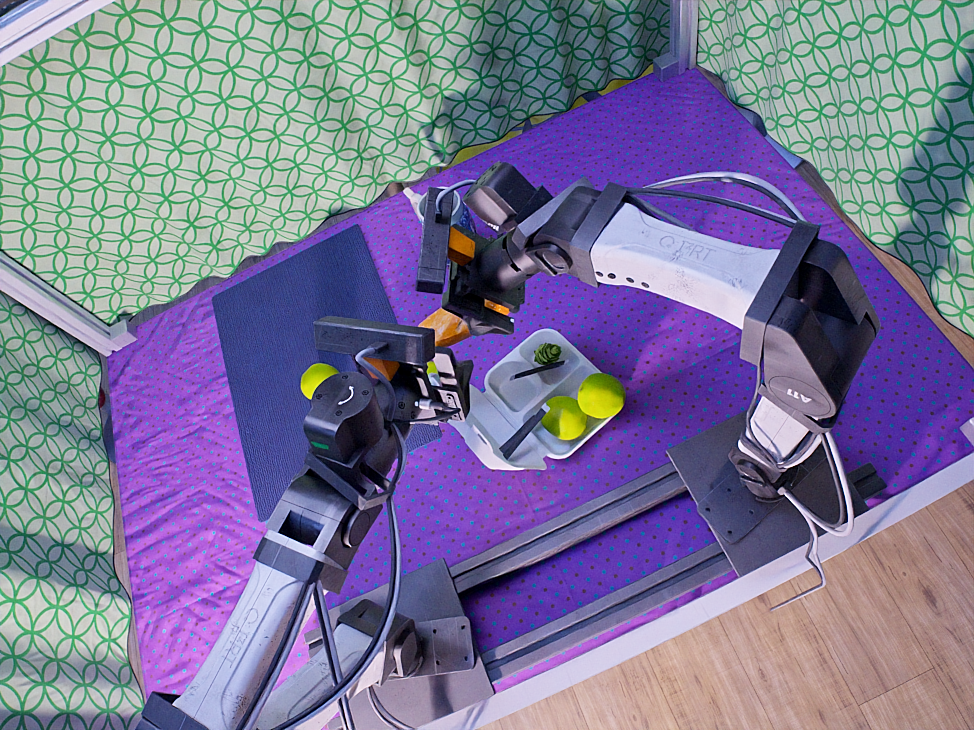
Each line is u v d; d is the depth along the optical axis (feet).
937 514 4.689
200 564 3.411
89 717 2.759
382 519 3.292
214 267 4.213
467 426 2.878
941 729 4.061
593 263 1.926
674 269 1.742
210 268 4.257
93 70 2.940
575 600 2.900
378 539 3.249
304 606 1.690
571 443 3.237
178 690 3.119
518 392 3.432
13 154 3.085
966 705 4.084
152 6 2.818
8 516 2.936
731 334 3.303
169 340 4.194
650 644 2.751
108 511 3.641
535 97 4.189
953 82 2.352
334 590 1.864
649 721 4.547
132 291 4.199
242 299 4.185
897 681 4.267
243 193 3.910
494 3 3.527
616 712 4.625
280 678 3.038
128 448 3.876
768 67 3.552
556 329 3.556
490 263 2.356
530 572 3.004
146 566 3.480
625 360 3.377
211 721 1.566
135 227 3.795
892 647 4.372
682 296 1.817
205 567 3.396
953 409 2.866
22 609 2.722
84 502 3.478
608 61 4.167
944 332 5.297
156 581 3.424
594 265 1.933
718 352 3.276
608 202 1.912
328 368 3.559
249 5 2.977
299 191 4.036
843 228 3.422
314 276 4.126
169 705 1.578
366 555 3.225
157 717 1.571
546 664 2.804
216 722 1.563
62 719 2.617
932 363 2.985
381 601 2.950
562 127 4.228
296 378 3.800
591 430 3.218
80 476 3.540
